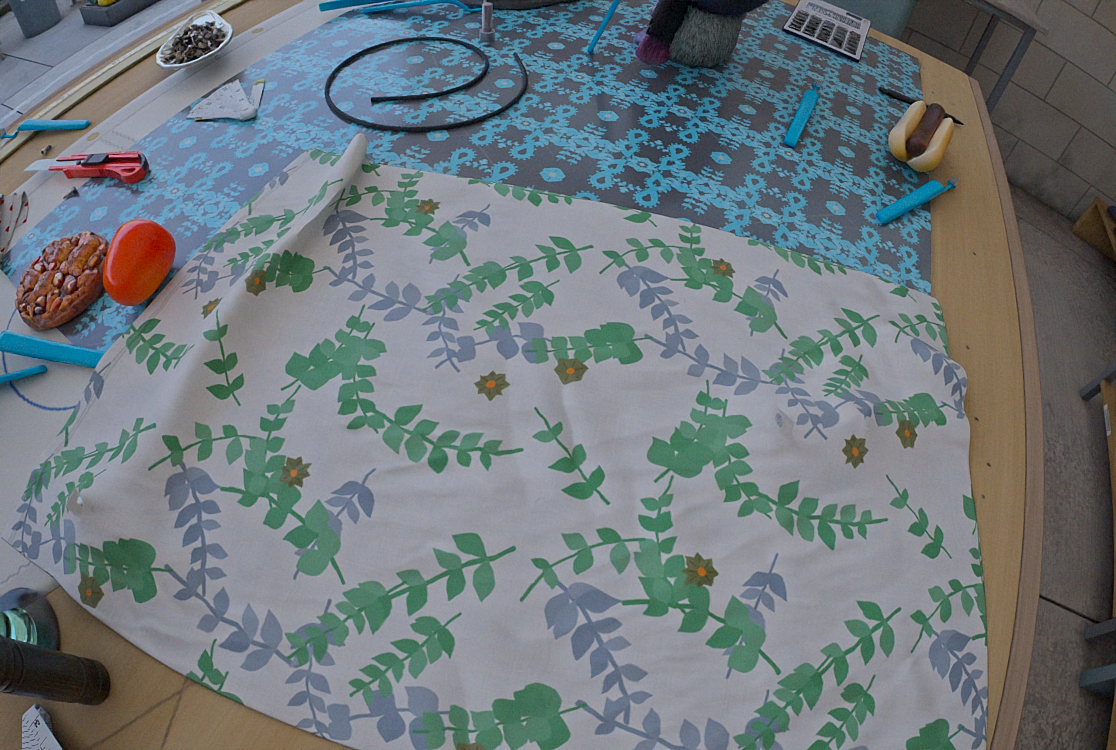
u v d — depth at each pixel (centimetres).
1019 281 44.8
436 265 38.8
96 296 35.2
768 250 42.2
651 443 32.2
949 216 49.1
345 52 57.4
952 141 59.2
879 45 74.8
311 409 31.8
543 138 48.6
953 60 185.4
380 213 41.5
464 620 26.0
